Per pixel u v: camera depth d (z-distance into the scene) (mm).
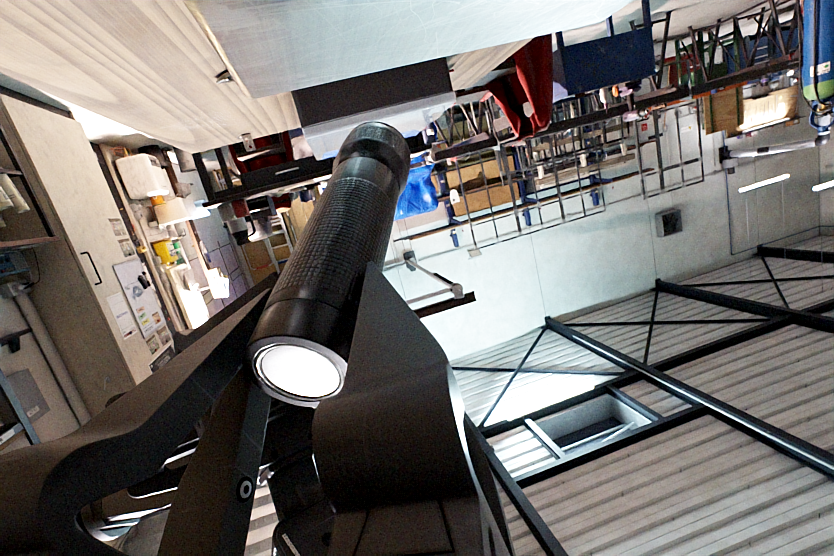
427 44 208
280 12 135
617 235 9839
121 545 2639
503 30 218
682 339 7823
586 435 6605
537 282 9643
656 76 9285
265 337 97
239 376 116
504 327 9688
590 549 4342
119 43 362
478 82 2410
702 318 8418
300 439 234
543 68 2234
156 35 364
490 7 180
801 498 4308
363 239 130
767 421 5384
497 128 3088
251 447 110
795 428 5171
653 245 10093
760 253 10694
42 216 2404
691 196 10052
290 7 133
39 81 395
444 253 9037
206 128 723
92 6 303
